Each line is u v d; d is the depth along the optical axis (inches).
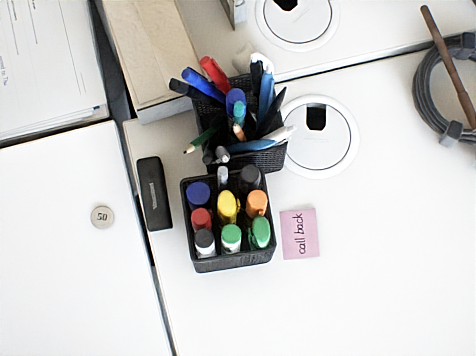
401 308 31.16
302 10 33.47
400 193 32.29
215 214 31.84
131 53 30.65
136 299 31.20
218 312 31.05
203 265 29.15
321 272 31.47
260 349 30.72
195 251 30.22
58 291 31.23
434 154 32.71
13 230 31.80
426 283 31.41
